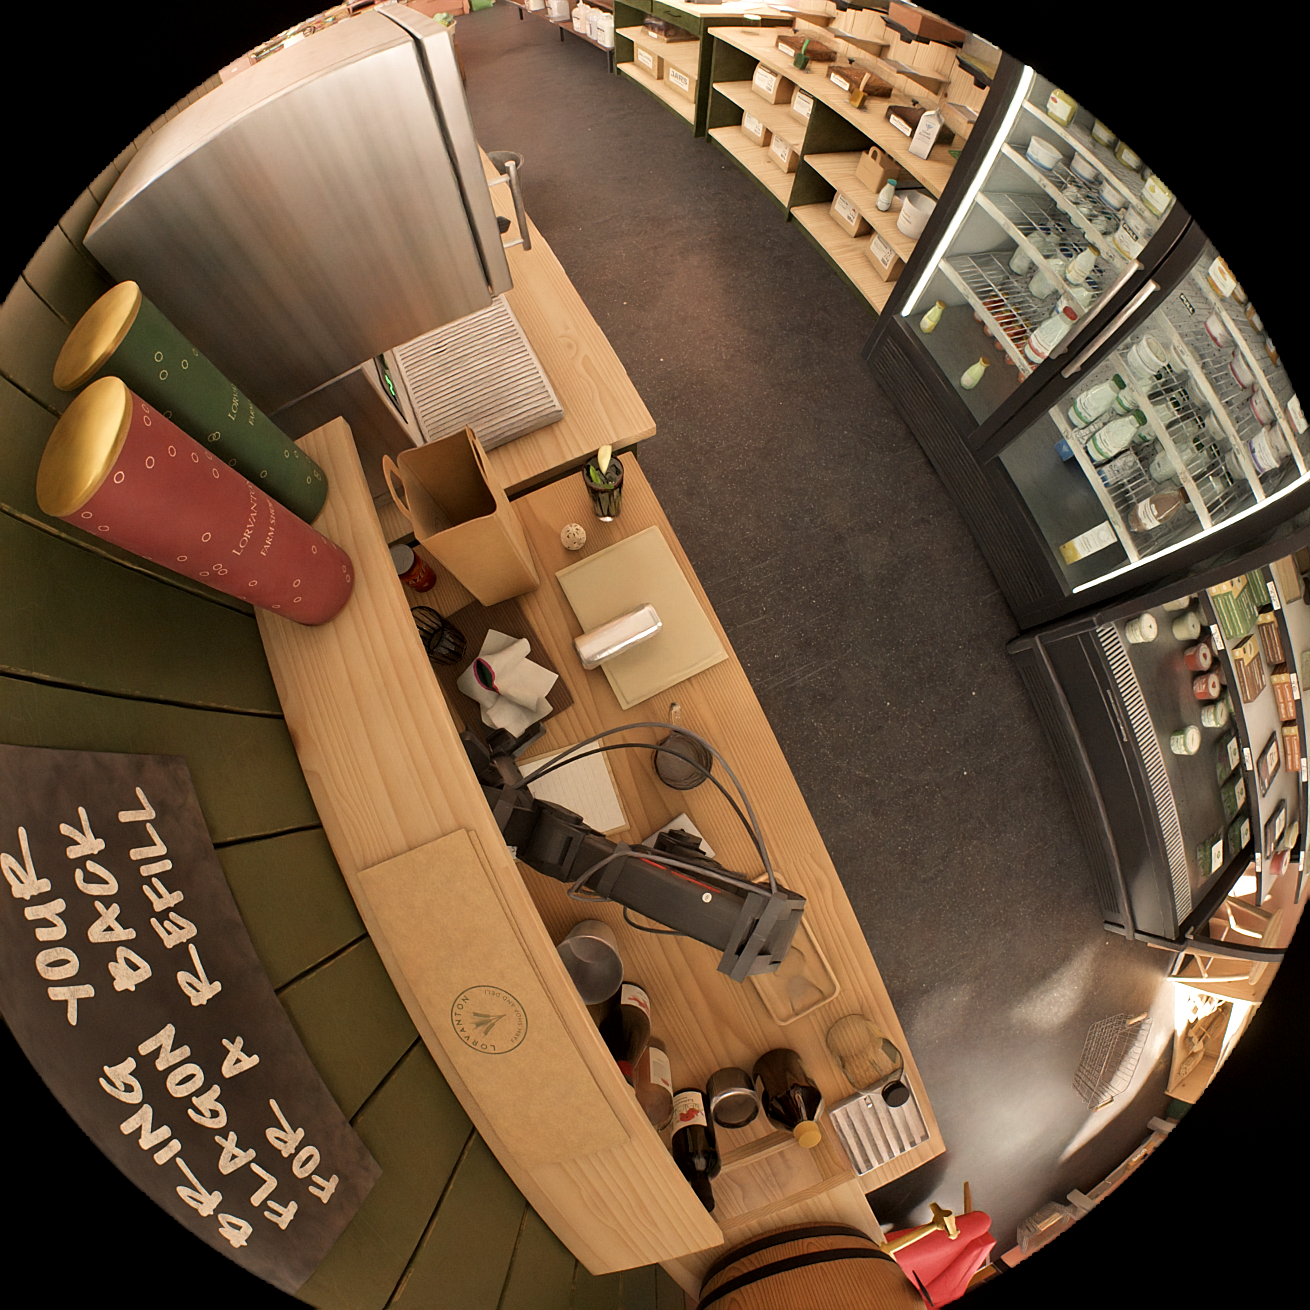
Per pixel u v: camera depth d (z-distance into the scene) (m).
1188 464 1.167
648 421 1.070
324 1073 0.345
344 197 0.440
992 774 1.829
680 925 0.541
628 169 2.289
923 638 1.907
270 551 0.418
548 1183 0.469
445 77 0.348
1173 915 1.271
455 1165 0.418
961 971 1.721
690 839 0.830
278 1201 0.203
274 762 0.504
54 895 0.193
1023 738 1.845
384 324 0.645
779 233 2.203
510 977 0.502
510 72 2.529
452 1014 0.496
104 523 0.263
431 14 2.708
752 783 0.965
